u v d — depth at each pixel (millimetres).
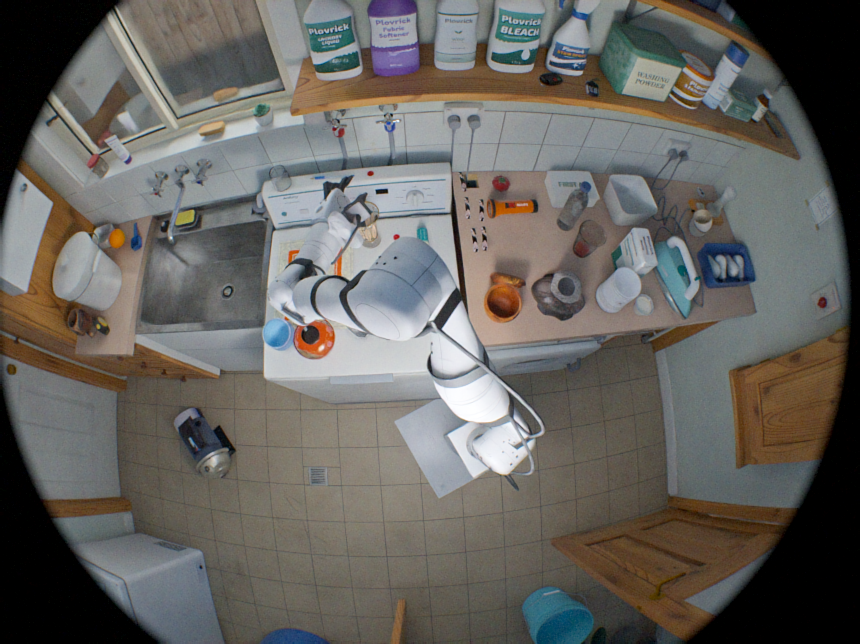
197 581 1425
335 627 1508
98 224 1266
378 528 1727
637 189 1252
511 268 1198
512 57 701
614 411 1898
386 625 1522
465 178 1341
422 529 1725
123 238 1238
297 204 1170
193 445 1605
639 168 1280
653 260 997
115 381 1837
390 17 589
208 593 1473
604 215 1264
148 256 1275
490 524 1726
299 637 1378
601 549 1353
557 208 1271
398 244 448
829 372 618
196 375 1766
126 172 1010
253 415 1917
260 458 1840
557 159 1259
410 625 1523
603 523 1691
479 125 1028
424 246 443
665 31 665
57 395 1343
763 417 950
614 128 1080
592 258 1208
